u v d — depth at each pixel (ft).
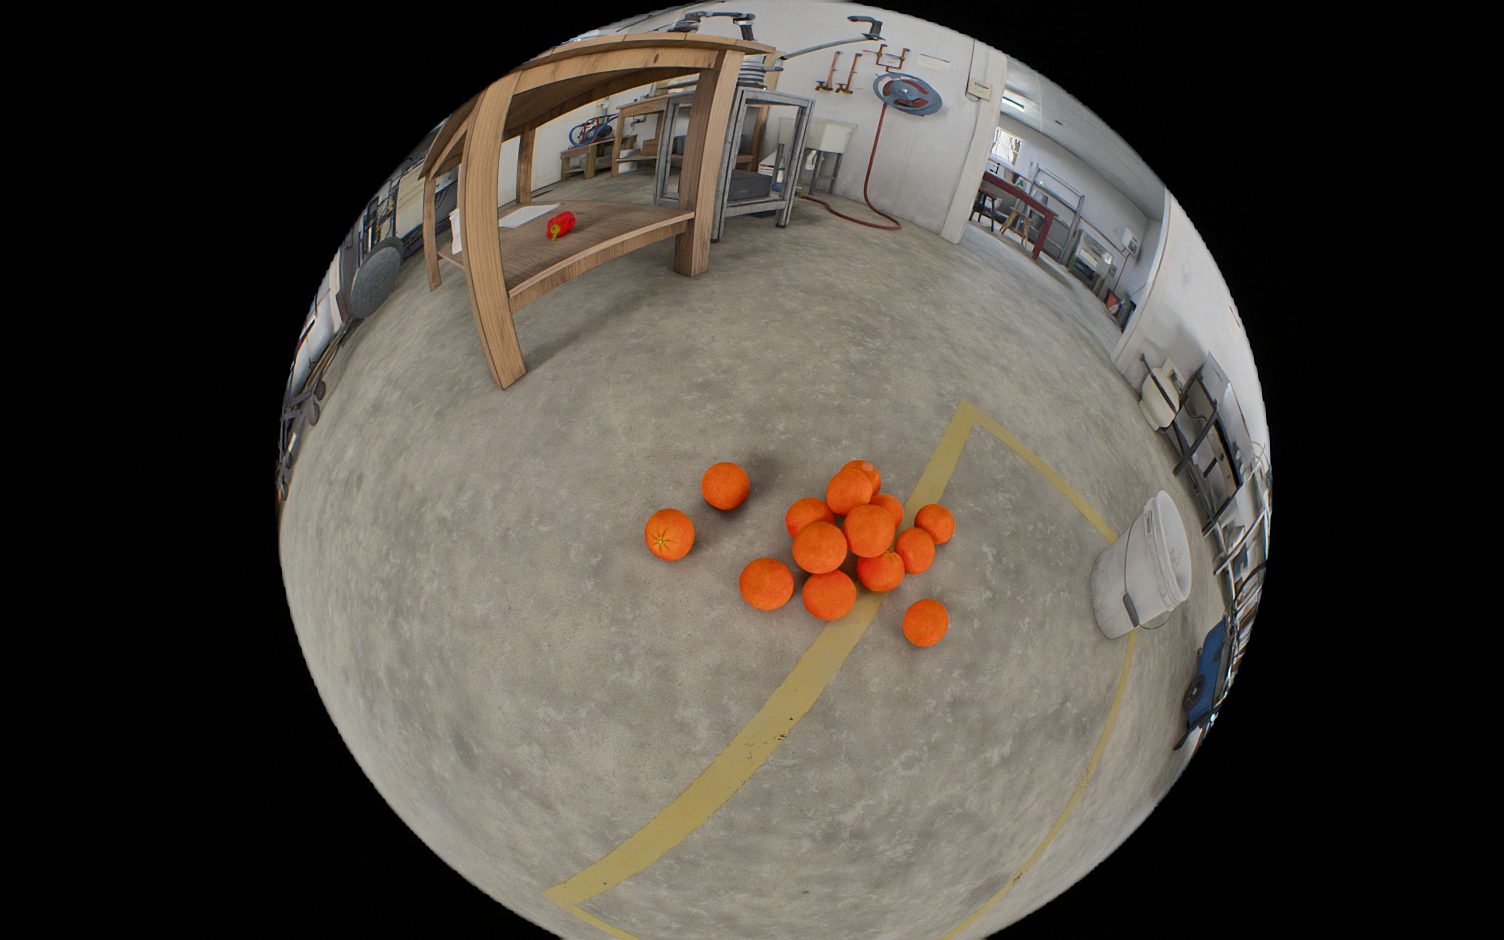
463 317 2.637
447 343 2.397
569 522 1.747
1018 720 1.440
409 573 1.337
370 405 1.868
